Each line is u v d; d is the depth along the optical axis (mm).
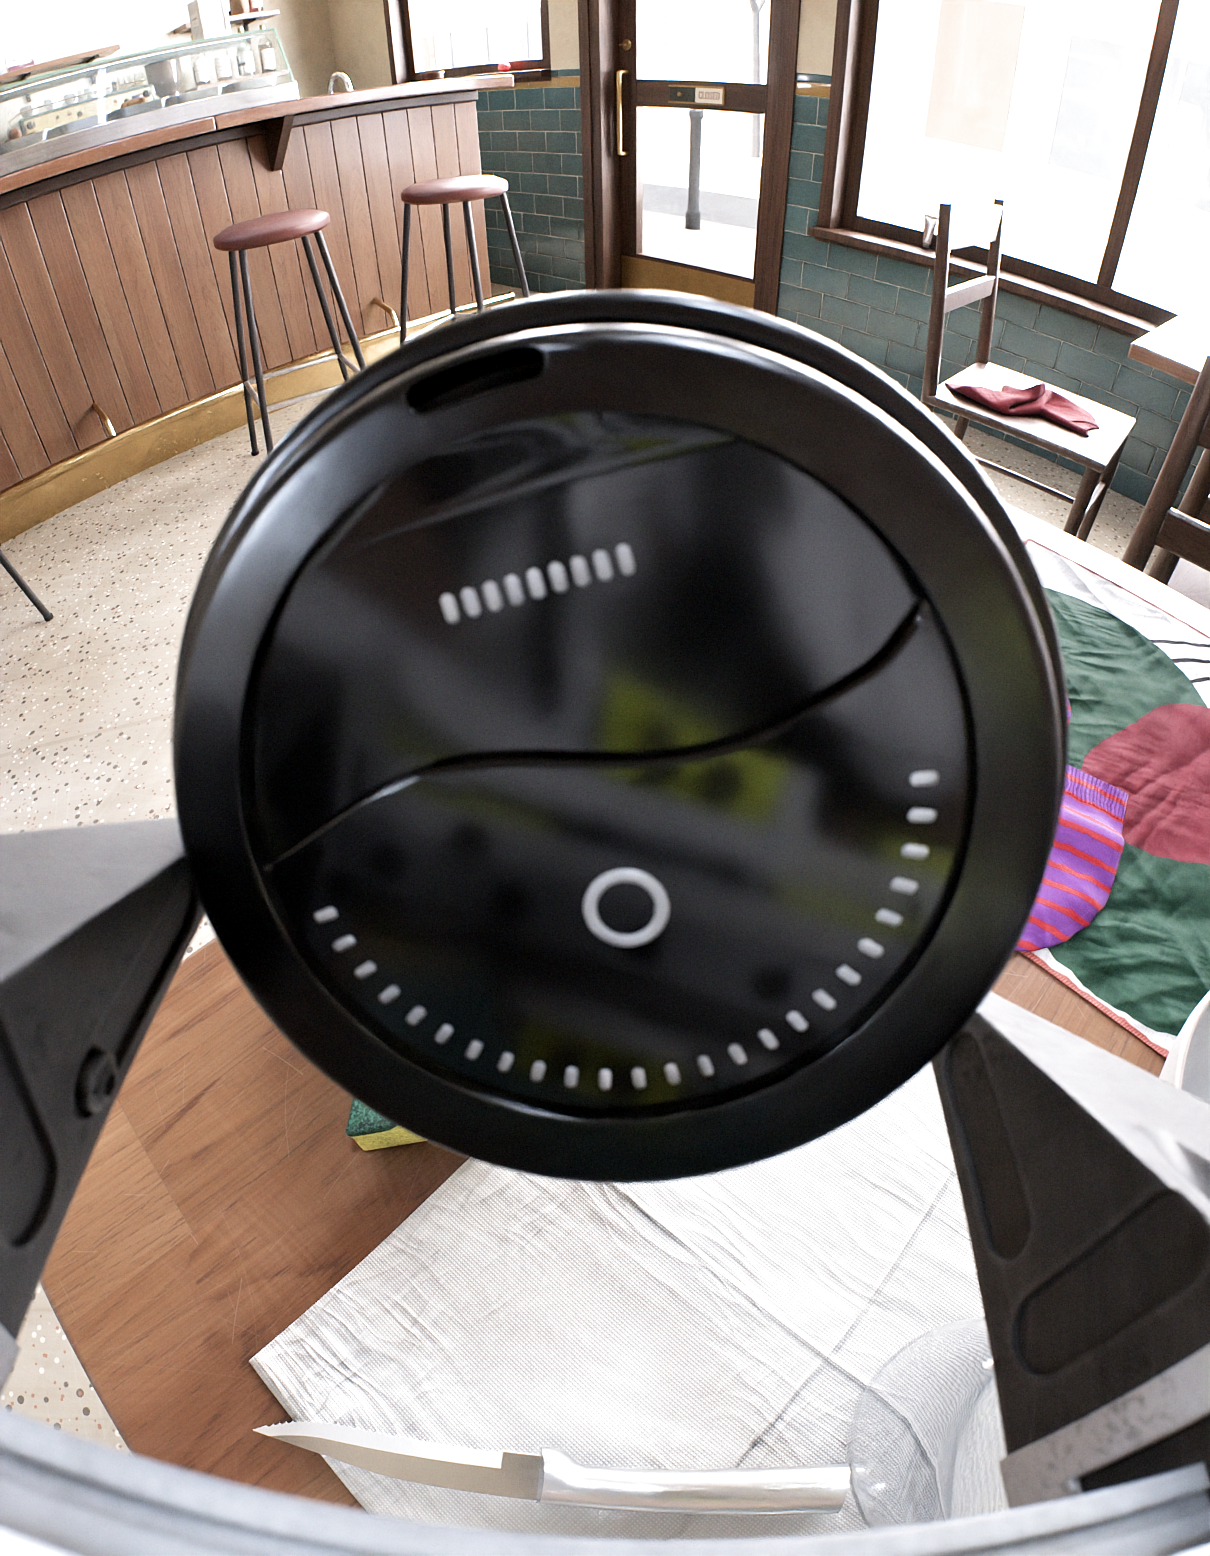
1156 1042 285
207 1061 296
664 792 63
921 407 61
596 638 61
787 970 67
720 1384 218
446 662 63
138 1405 206
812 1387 215
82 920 56
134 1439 198
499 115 2927
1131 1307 53
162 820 84
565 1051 71
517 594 60
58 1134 55
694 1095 72
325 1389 216
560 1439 207
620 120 2622
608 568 59
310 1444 200
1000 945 64
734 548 58
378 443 55
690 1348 226
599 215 2956
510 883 67
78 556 2011
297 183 2103
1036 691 57
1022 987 309
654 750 64
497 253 3524
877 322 2427
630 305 60
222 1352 222
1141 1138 62
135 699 1572
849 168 2182
